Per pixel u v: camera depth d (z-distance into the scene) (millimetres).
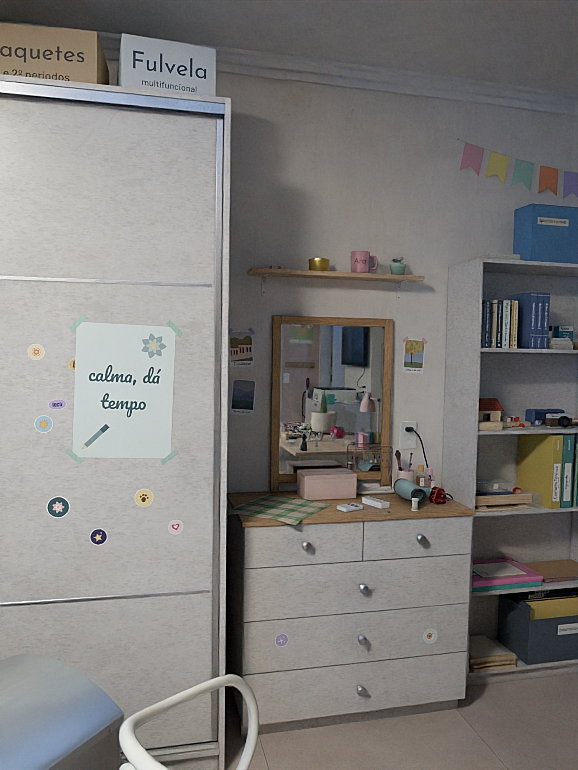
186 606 2027
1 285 1837
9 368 1857
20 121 1821
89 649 1963
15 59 1911
